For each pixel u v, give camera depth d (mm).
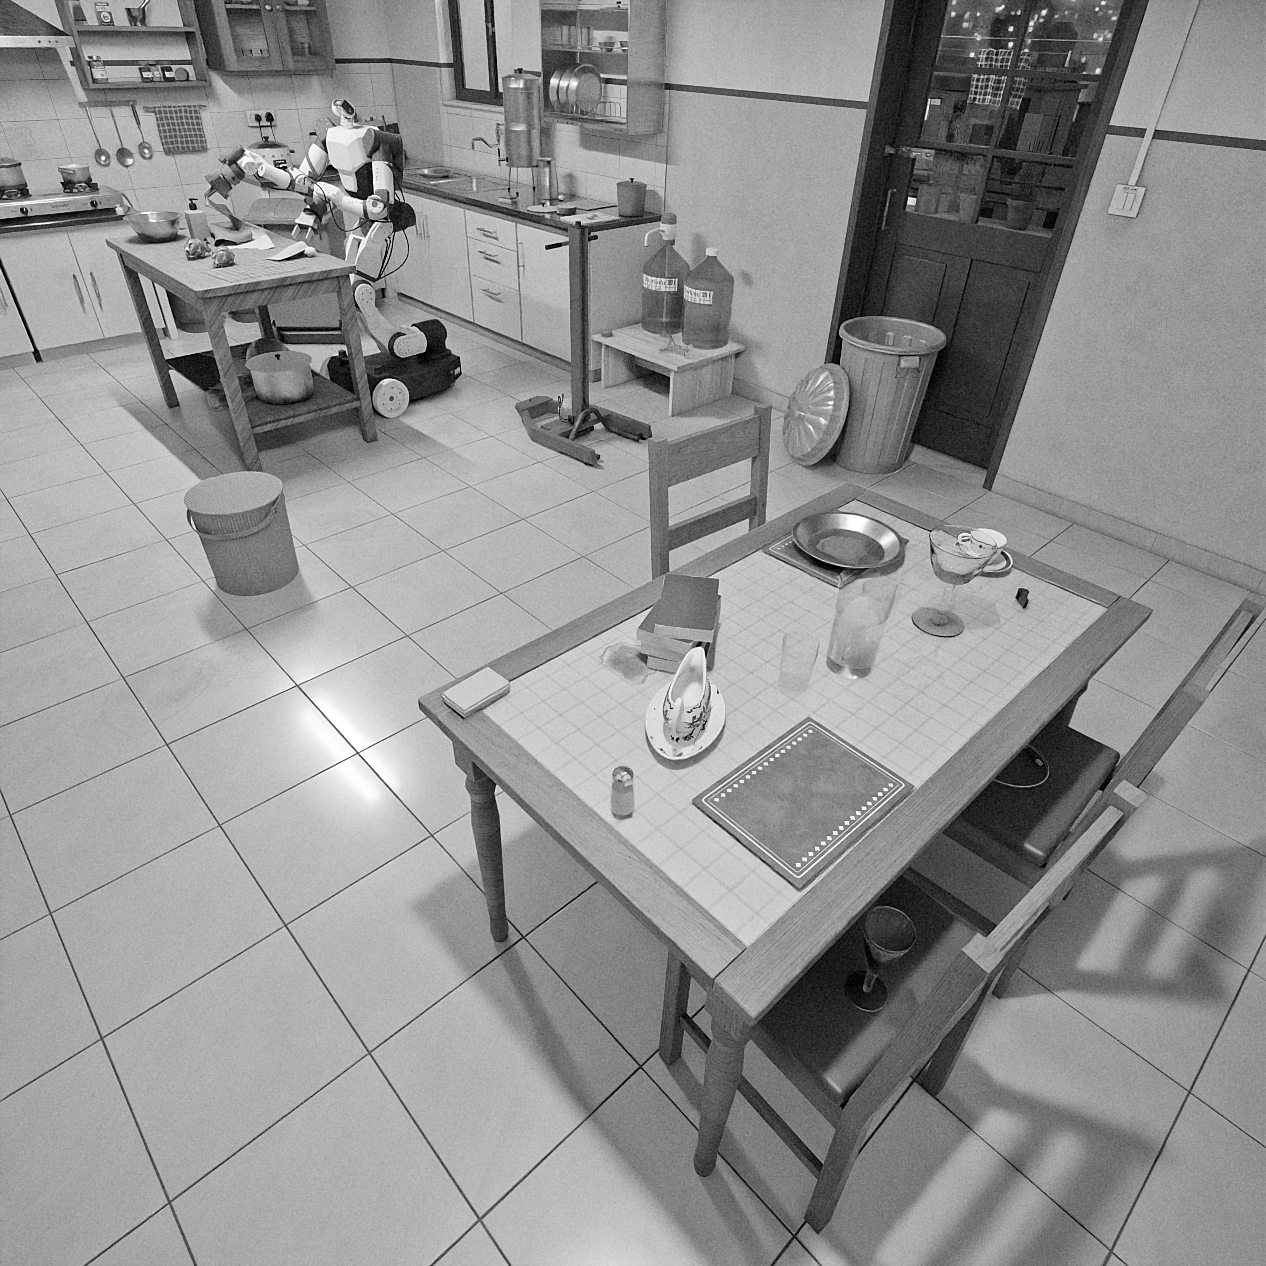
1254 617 1477
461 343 5386
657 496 2034
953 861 2128
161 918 1936
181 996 1784
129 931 1906
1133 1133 1608
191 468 3831
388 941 1904
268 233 4098
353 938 1908
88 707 2512
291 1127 1580
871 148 3640
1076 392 3401
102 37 4801
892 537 1926
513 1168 1534
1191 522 3276
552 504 3634
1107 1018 1797
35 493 3599
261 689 2598
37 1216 1451
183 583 3065
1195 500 3234
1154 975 1882
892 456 3906
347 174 3901
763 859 1204
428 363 4570
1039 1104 1648
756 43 3822
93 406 4396
